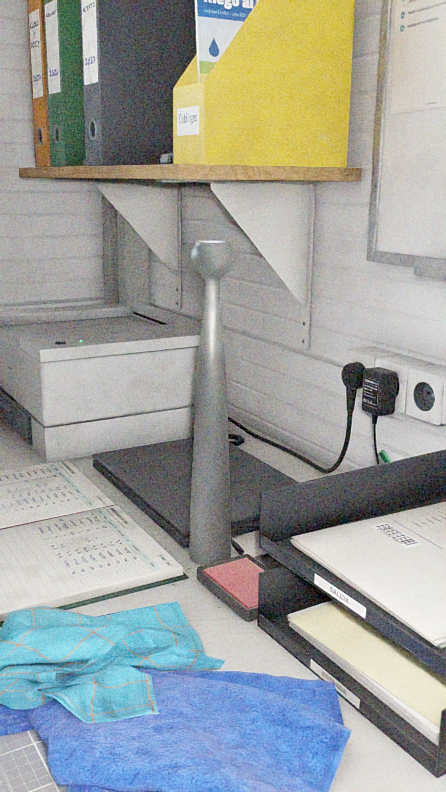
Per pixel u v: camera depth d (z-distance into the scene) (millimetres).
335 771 609
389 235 1093
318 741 626
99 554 950
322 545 786
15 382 1398
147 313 1595
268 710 645
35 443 1330
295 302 1324
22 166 1731
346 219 1183
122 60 1190
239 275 1467
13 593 859
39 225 1781
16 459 1304
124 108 1209
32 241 1782
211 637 804
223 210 1487
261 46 1019
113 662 712
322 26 1054
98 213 1845
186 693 652
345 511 850
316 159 1100
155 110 1235
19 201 1746
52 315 1585
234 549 995
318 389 1300
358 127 1134
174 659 714
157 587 901
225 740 610
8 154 1710
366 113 1116
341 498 842
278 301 1367
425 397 1043
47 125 1415
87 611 850
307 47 1051
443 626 645
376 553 770
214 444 913
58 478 1194
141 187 1585
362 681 724
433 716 662
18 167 1728
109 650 744
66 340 1310
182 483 1142
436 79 983
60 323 1573
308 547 781
